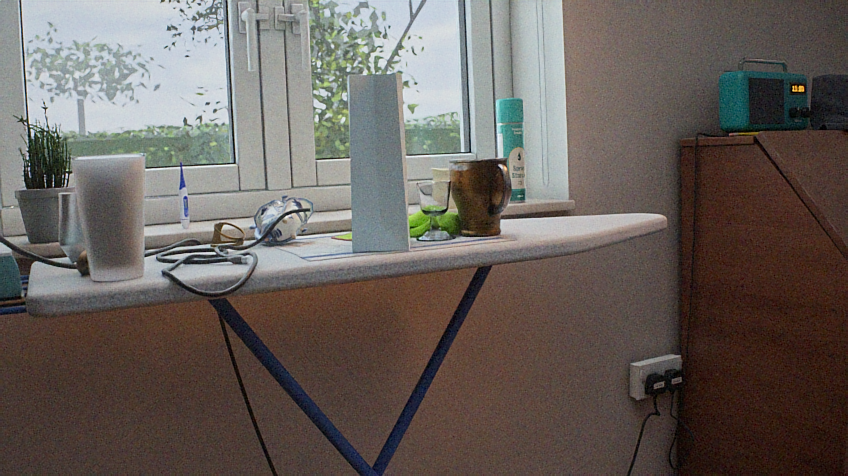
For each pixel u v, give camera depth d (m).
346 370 1.452
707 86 1.847
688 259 1.802
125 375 1.262
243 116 1.528
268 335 1.376
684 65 1.805
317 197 1.610
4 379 1.173
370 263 0.984
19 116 1.333
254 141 1.542
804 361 1.526
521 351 1.639
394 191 1.043
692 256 1.771
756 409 1.647
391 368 1.497
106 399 1.250
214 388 1.336
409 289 1.502
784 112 1.750
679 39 1.792
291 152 1.581
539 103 1.731
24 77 1.353
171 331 1.294
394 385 1.502
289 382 1.100
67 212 1.044
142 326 1.270
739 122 1.699
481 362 1.593
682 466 1.867
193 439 1.324
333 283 0.964
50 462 1.213
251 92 1.531
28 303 0.811
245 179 1.540
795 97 1.766
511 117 1.588
